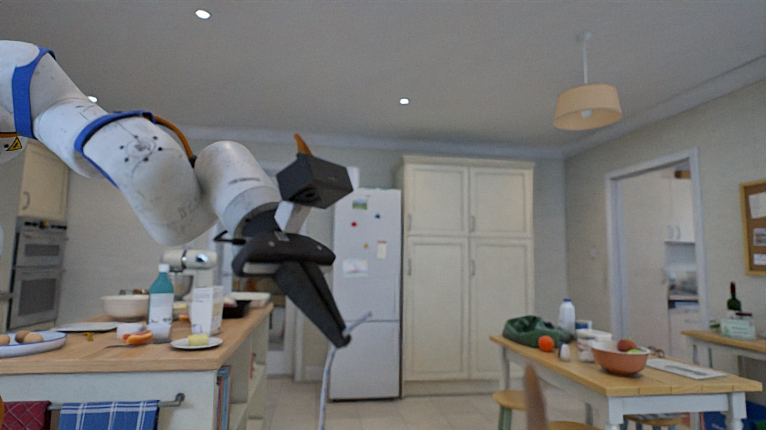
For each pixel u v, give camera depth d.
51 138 0.526
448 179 3.921
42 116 0.534
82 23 2.319
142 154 0.424
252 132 4.239
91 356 1.285
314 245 0.472
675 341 4.090
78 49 2.616
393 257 3.696
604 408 1.650
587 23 2.233
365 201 3.709
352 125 4.026
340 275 3.612
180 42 2.508
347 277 3.619
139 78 3.033
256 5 2.124
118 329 1.543
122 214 4.021
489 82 2.996
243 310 2.115
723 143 2.883
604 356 1.763
